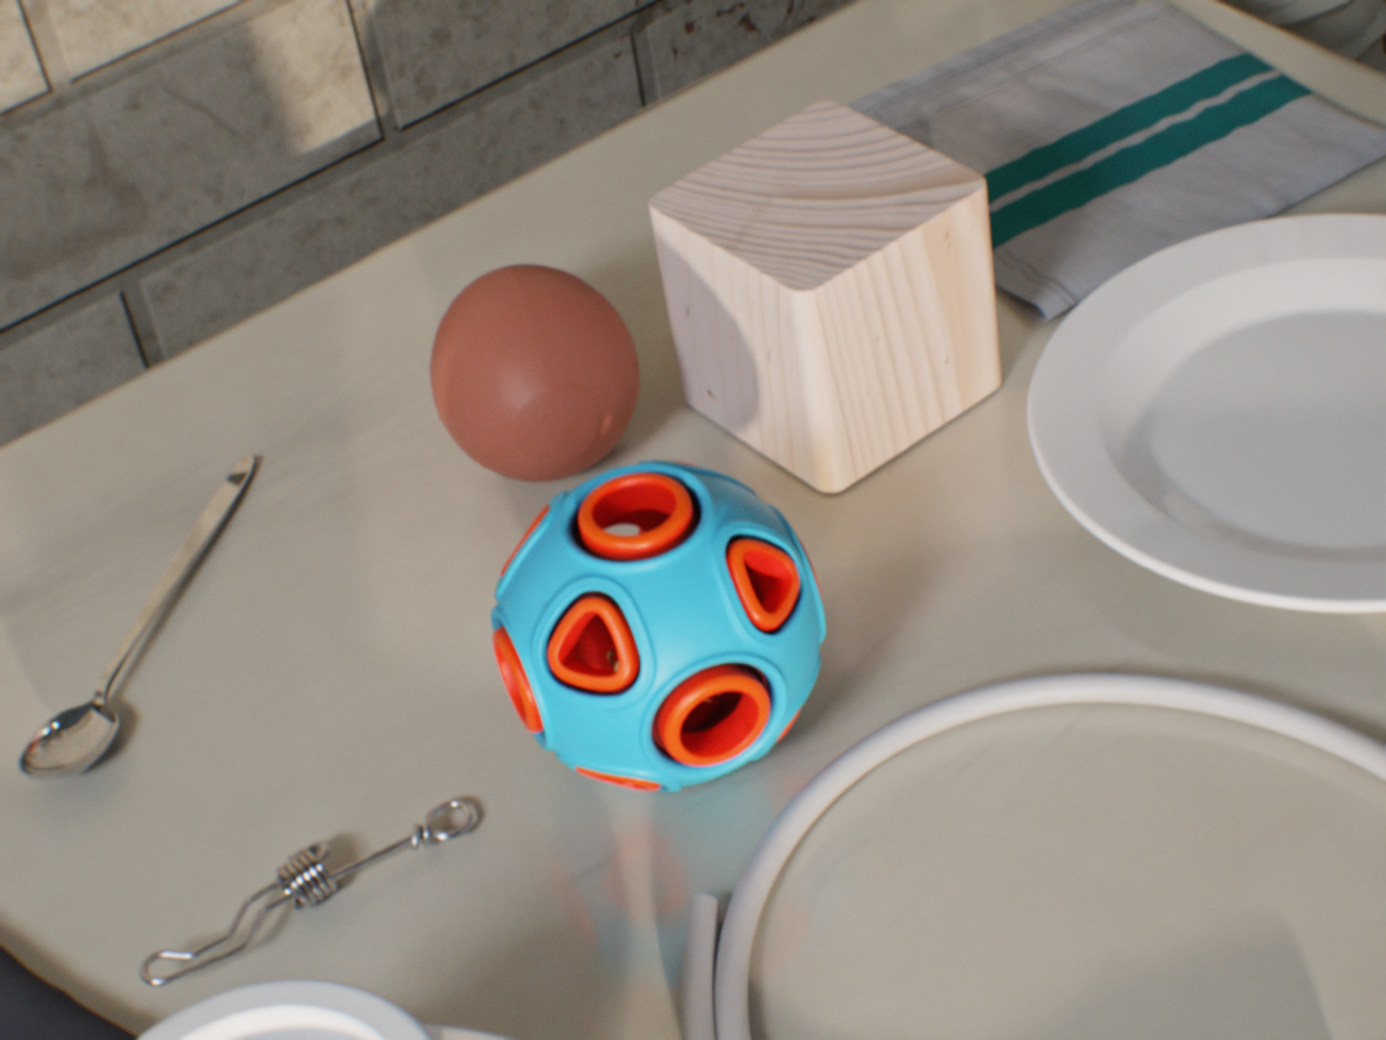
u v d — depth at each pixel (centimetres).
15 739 69.6
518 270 73.0
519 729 67.2
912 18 91.7
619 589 59.7
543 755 66.4
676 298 73.5
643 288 81.4
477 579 71.9
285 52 90.3
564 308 71.3
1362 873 59.7
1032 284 77.8
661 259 73.0
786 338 69.6
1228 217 79.0
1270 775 62.4
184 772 67.7
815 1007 59.0
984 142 84.0
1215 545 66.5
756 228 70.5
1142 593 67.8
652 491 61.9
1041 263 78.6
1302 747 62.9
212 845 65.6
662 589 59.7
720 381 73.9
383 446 77.1
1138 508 67.9
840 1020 58.6
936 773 64.0
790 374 70.4
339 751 67.5
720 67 103.0
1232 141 82.3
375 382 79.6
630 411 72.6
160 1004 61.8
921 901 60.9
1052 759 63.8
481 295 72.1
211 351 82.1
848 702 66.3
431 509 74.6
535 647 60.6
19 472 78.7
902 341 71.2
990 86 86.5
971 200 70.3
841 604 69.1
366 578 72.6
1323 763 62.4
